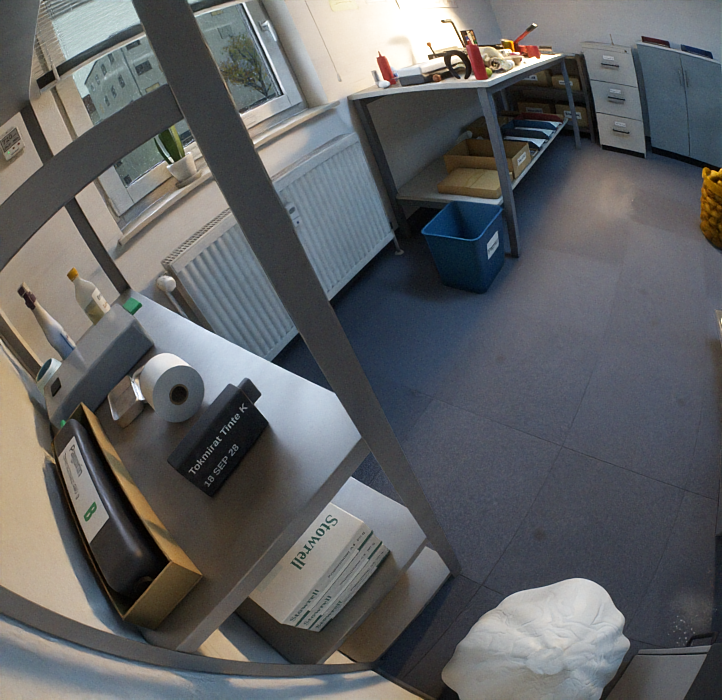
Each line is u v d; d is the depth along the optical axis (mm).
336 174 1586
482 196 1748
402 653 820
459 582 938
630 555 777
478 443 1240
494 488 1112
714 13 826
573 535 908
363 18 1499
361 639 807
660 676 311
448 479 1187
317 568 508
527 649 438
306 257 283
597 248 1683
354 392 368
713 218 1300
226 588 316
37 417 592
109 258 886
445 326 1649
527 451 1156
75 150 137
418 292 1853
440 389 1440
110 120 145
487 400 1341
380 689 611
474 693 442
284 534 351
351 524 546
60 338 713
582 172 2257
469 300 1711
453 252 1615
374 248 1899
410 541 648
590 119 2456
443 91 2176
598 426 1111
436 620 872
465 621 843
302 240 1567
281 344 1634
